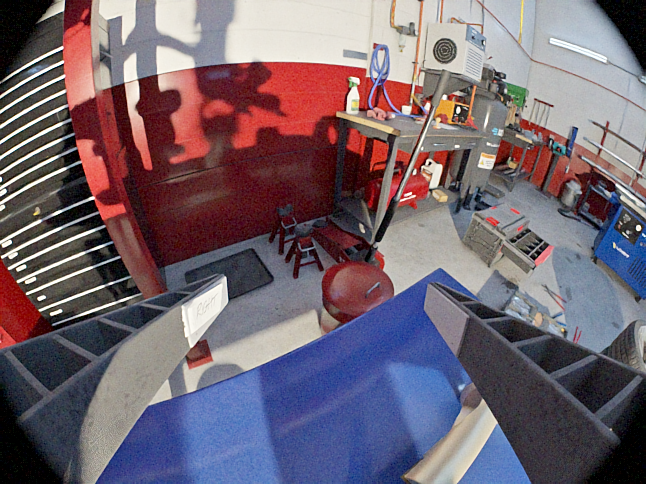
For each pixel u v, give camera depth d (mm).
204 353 1039
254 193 1635
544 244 1559
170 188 1275
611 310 1180
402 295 238
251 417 138
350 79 1358
